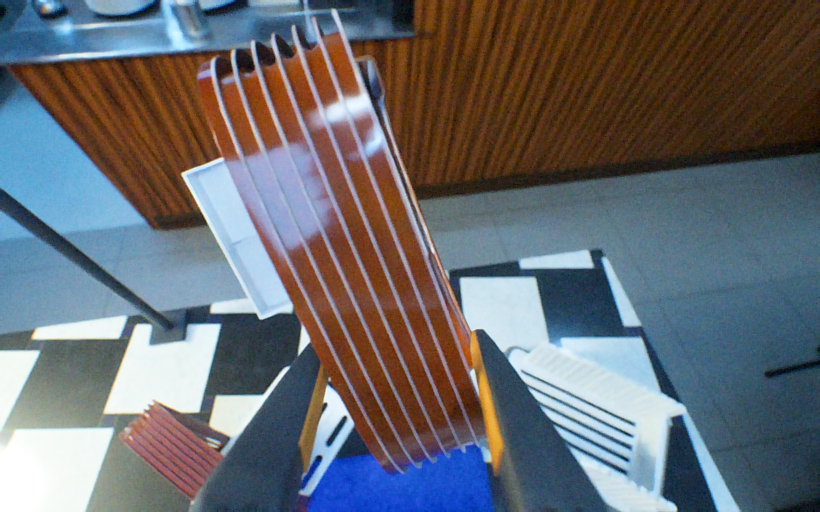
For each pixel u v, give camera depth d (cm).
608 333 73.8
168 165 157.7
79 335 71.2
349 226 13.6
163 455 38.0
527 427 13.0
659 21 141.4
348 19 127.8
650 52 152.3
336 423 62.9
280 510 10.7
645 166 212.1
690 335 167.2
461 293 77.6
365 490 59.0
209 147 153.8
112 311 166.9
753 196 210.9
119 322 72.7
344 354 15.1
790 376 158.8
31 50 114.4
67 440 62.0
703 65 161.8
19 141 220.1
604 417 63.3
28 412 64.1
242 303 75.4
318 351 14.9
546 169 200.6
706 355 162.7
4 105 236.1
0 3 242.4
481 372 15.6
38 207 195.6
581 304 77.0
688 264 186.6
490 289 78.3
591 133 184.0
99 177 207.1
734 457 142.3
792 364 161.5
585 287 79.0
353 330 14.8
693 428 65.2
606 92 164.9
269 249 13.7
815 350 165.0
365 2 129.7
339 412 63.8
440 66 141.5
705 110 184.3
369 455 61.9
